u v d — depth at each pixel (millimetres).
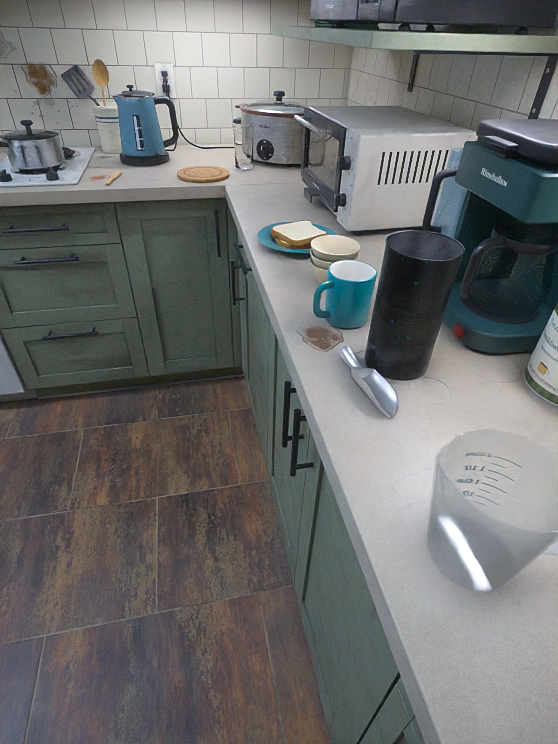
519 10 812
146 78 1708
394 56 1471
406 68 1406
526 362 708
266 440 1429
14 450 1699
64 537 1421
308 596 1052
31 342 1691
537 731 335
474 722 339
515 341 701
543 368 625
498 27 1004
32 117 1710
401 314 587
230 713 1071
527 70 937
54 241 1469
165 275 1634
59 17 1548
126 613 1244
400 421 595
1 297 1549
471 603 409
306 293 870
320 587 910
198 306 1744
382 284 594
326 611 880
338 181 1088
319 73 1818
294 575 1174
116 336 1752
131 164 1580
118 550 1391
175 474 1629
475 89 1101
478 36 778
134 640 1191
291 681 1126
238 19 1654
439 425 591
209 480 1611
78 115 1737
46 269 1529
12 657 1152
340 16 936
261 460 1691
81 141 1794
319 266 848
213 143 1899
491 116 1057
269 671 1142
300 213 1236
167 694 1098
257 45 1716
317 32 1006
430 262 534
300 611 1144
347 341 742
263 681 1124
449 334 767
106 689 1102
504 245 676
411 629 390
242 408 1916
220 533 1446
